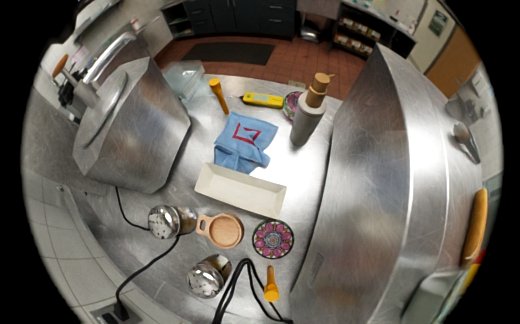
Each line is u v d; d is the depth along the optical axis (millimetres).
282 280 285
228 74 1678
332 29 1550
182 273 291
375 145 157
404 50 1111
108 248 235
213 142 398
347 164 236
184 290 273
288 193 350
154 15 1291
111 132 165
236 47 1867
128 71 207
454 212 62
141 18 1100
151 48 1710
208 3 1332
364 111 202
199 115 429
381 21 1112
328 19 1657
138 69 201
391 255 75
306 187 352
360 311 66
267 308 258
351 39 1586
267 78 1621
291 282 281
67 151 170
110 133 163
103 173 172
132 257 288
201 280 195
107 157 166
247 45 1871
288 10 1331
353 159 216
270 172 367
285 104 378
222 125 413
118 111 168
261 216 336
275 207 297
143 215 340
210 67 1754
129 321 73
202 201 351
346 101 298
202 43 2006
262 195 316
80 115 423
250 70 1681
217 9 1452
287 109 374
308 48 1829
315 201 341
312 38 1863
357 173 192
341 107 330
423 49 1323
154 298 186
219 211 343
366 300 70
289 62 1712
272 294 175
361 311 65
